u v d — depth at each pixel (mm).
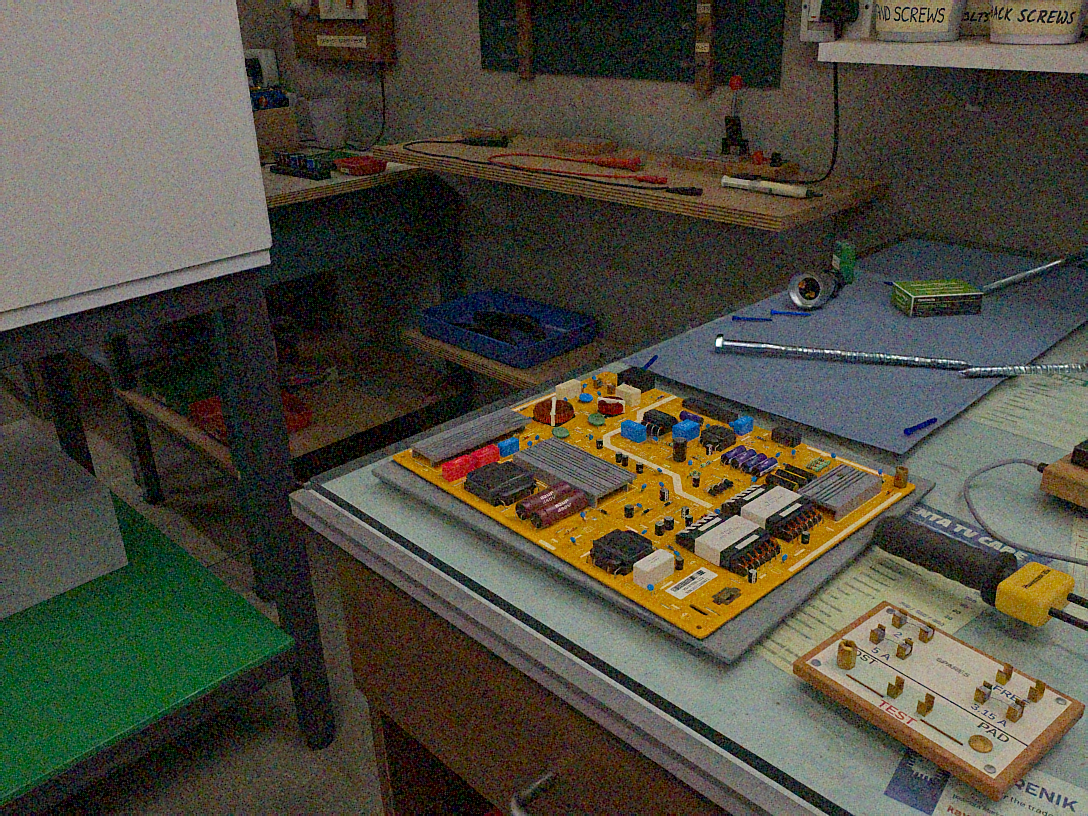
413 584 591
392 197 1875
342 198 1796
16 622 1471
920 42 994
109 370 2232
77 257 1024
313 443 1873
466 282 2044
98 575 1576
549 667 508
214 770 1487
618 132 1603
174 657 1383
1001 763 408
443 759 663
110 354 2123
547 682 515
